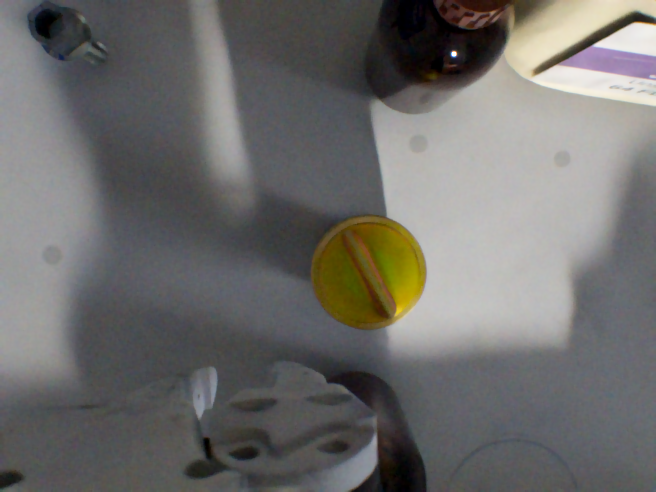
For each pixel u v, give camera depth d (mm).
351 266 217
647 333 261
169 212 257
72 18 208
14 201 257
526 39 216
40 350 264
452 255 258
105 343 263
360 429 58
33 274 260
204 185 255
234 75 250
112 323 262
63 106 252
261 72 250
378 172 254
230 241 258
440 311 261
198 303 261
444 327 261
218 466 51
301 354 263
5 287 261
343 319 222
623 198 255
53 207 257
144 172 255
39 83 251
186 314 262
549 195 255
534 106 251
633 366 263
